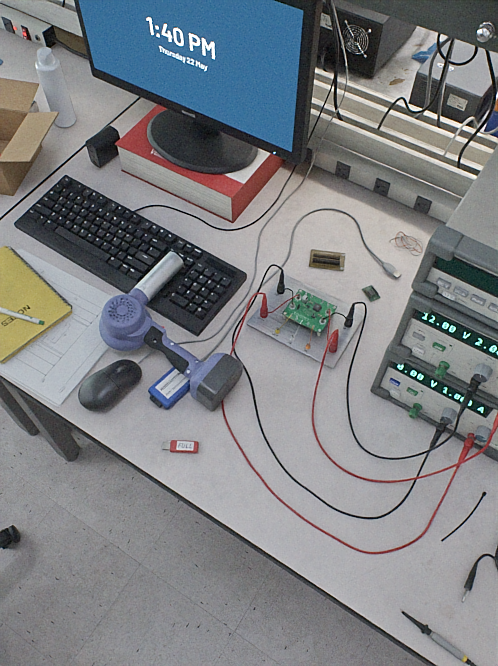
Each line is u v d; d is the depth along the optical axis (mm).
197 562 1616
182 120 1211
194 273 1081
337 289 1095
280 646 1511
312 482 905
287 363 1013
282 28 865
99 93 1387
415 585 829
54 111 1285
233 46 938
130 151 1183
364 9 1331
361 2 670
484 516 879
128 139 1201
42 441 1797
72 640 1517
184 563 1615
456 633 798
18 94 1227
